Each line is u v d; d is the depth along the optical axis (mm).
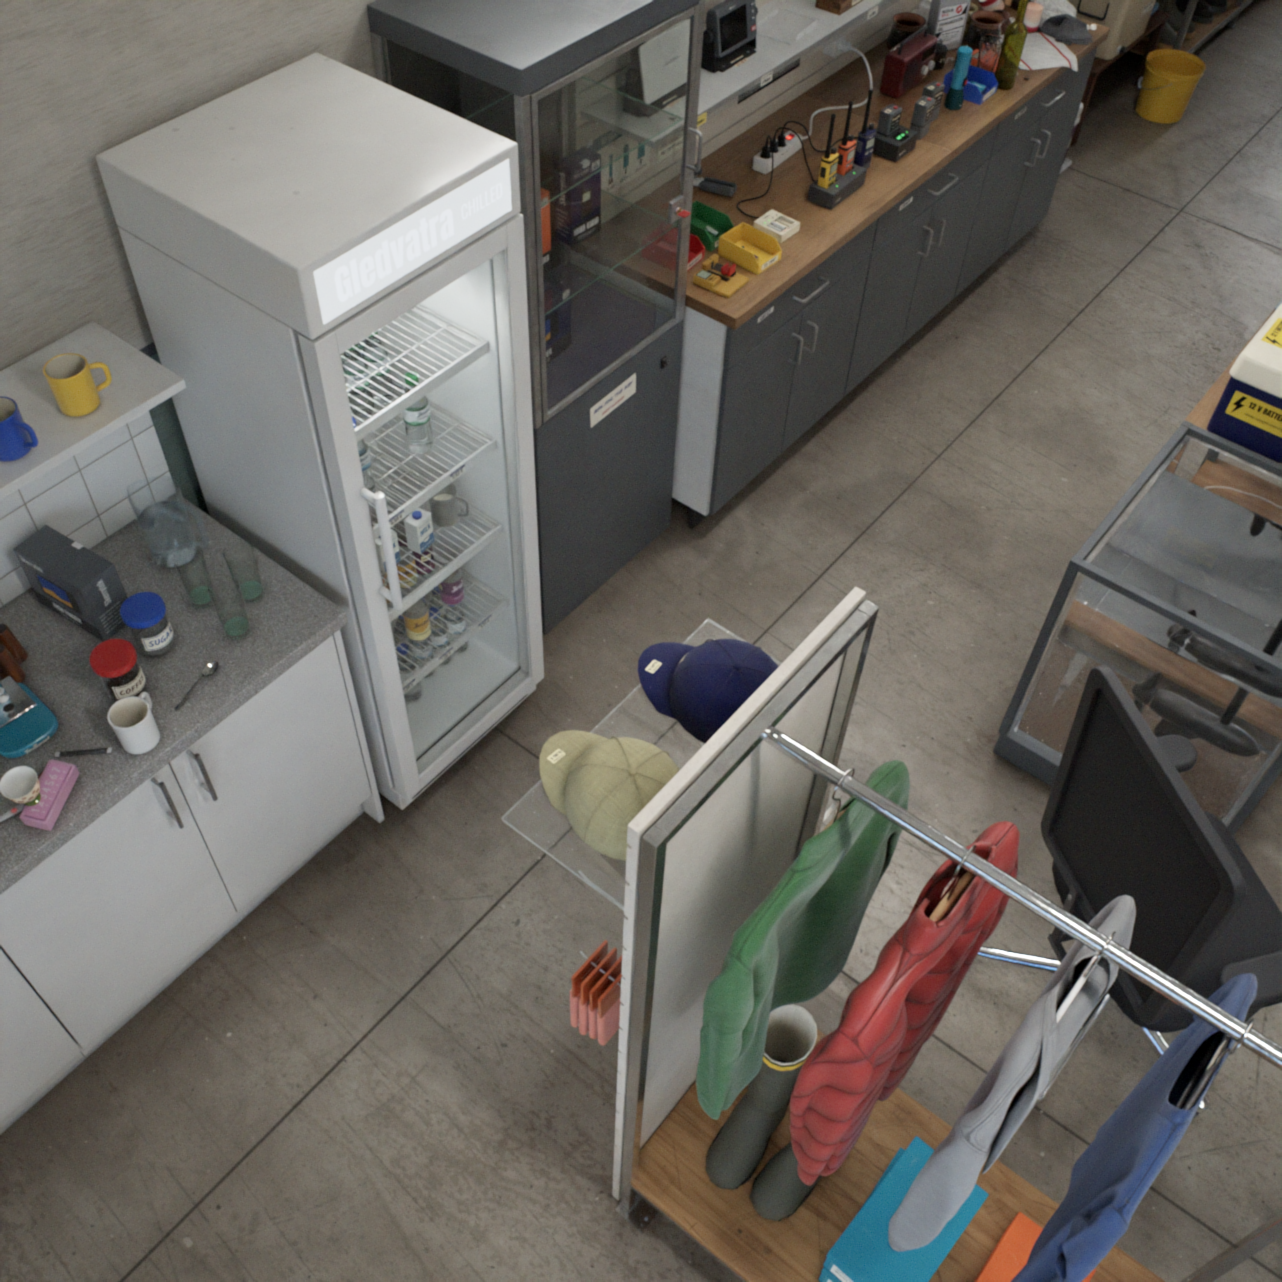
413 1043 3130
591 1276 2797
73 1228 2833
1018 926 3371
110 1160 2931
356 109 2521
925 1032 2152
